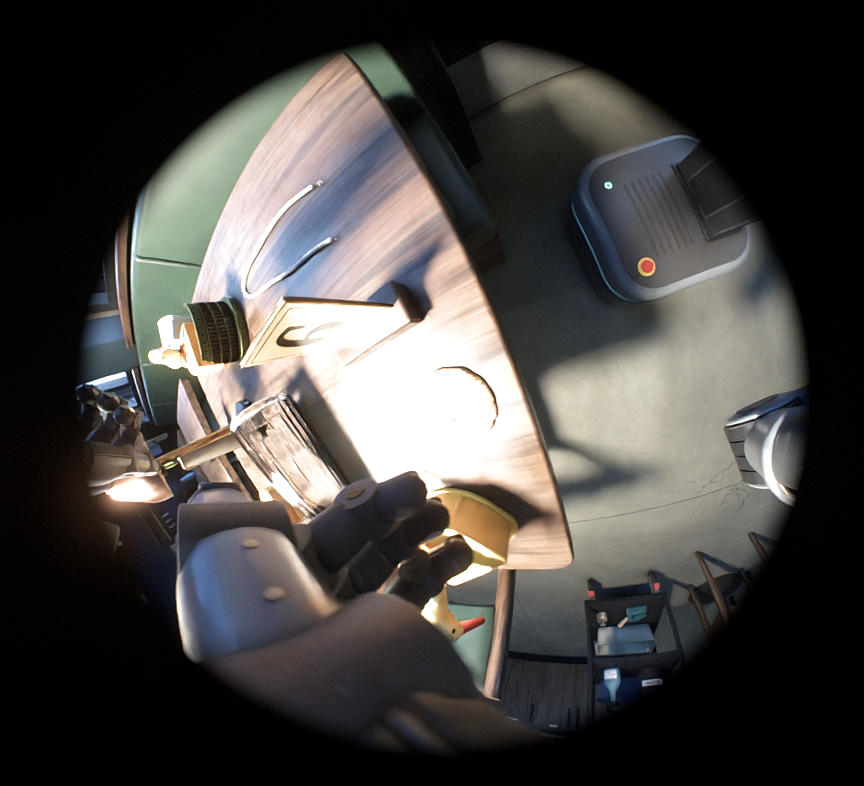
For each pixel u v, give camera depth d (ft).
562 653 5.290
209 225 1.058
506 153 1.893
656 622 2.683
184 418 2.206
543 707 3.771
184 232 0.968
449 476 0.645
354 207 0.461
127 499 0.424
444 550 0.250
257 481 1.435
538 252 2.233
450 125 1.414
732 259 0.974
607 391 2.464
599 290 1.937
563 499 3.197
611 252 1.404
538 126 1.631
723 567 2.321
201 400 4.058
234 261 0.706
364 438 0.726
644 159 0.990
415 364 0.555
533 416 0.499
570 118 1.463
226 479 2.035
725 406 1.867
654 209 1.128
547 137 1.661
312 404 0.776
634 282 1.408
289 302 0.236
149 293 1.168
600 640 2.972
